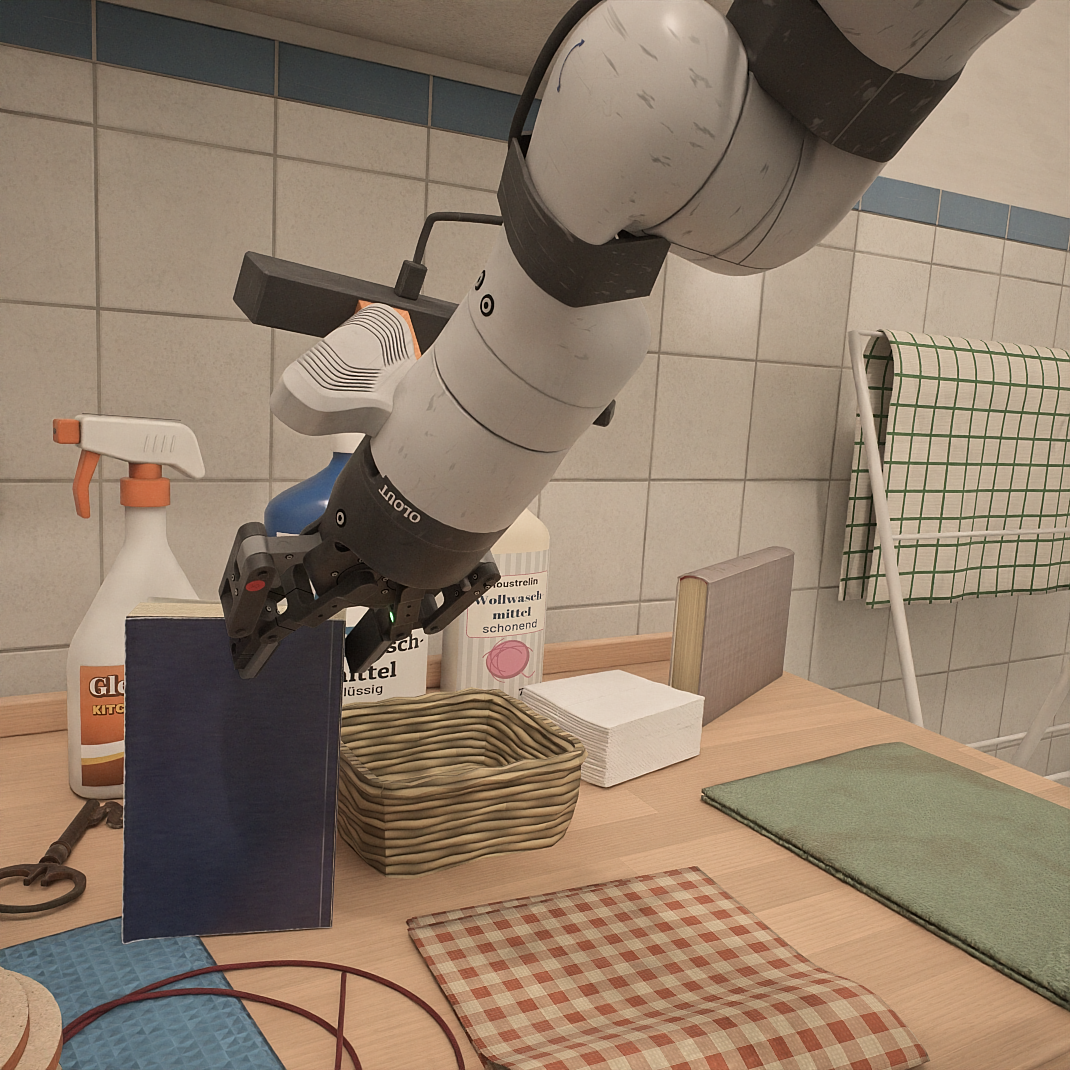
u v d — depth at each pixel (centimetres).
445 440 36.7
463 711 75.1
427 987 48.9
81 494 64.4
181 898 51.3
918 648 143.6
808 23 26.3
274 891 52.5
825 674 134.6
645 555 115.6
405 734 72.8
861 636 136.9
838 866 62.2
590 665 104.4
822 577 131.1
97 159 80.4
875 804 71.9
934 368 116.4
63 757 74.1
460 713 75.0
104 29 78.9
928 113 27.2
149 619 48.6
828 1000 46.4
